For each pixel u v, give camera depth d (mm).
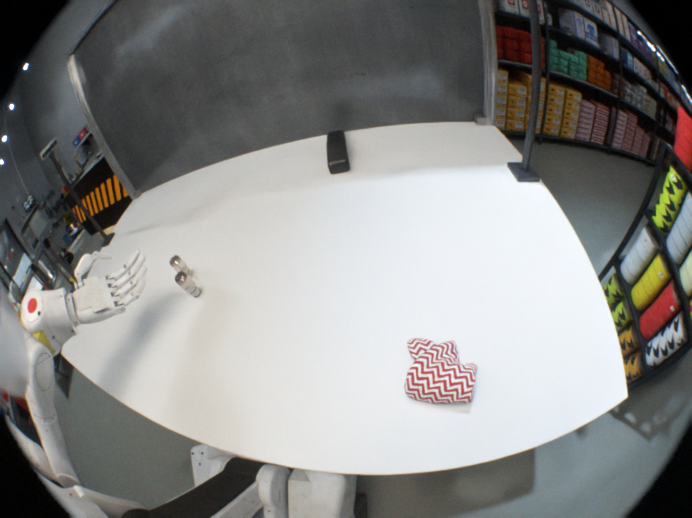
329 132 638
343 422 254
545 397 209
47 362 133
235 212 545
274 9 395
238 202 569
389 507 647
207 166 776
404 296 341
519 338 267
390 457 218
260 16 407
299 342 328
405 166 527
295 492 488
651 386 437
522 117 1743
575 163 1653
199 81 534
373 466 214
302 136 708
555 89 1404
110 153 653
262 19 415
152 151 700
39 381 96
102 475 586
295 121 668
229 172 690
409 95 593
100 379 320
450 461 199
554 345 244
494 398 232
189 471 788
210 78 534
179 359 336
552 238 342
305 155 642
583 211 1312
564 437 605
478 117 591
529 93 1537
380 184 501
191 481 748
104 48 299
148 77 475
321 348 317
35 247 2296
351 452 229
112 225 1205
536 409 205
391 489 702
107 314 268
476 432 213
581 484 373
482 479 634
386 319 326
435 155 537
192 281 396
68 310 204
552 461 556
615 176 1457
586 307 256
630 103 1014
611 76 1018
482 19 367
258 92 589
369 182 512
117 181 941
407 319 320
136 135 633
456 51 470
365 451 227
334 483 499
